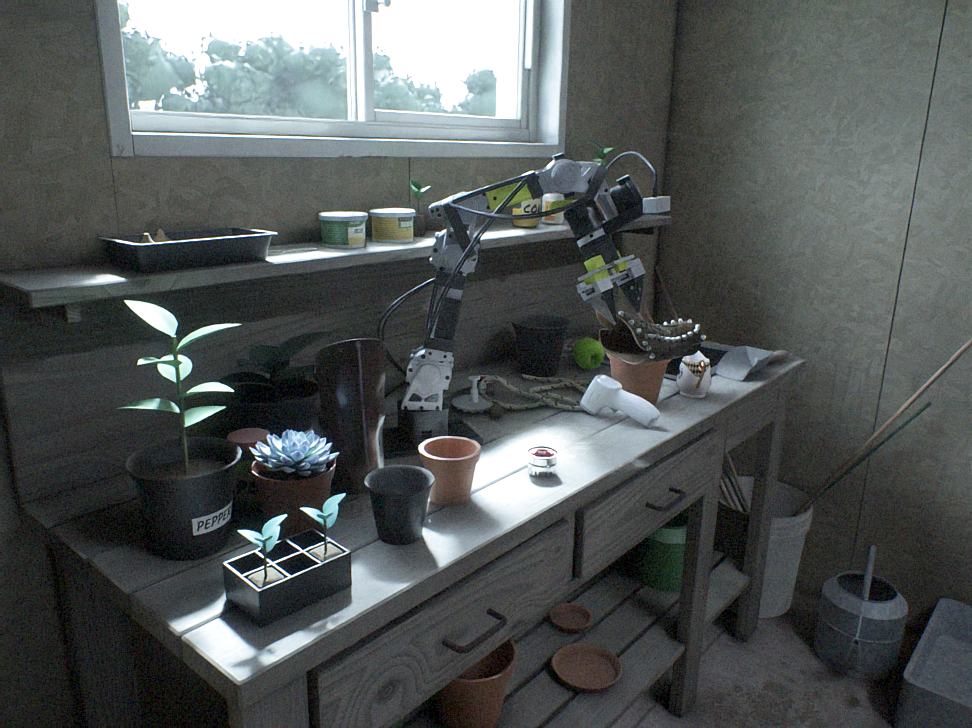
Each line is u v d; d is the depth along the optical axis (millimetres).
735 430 1887
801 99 2284
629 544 1507
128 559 1045
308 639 884
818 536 2511
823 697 2079
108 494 1236
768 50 2318
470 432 1503
